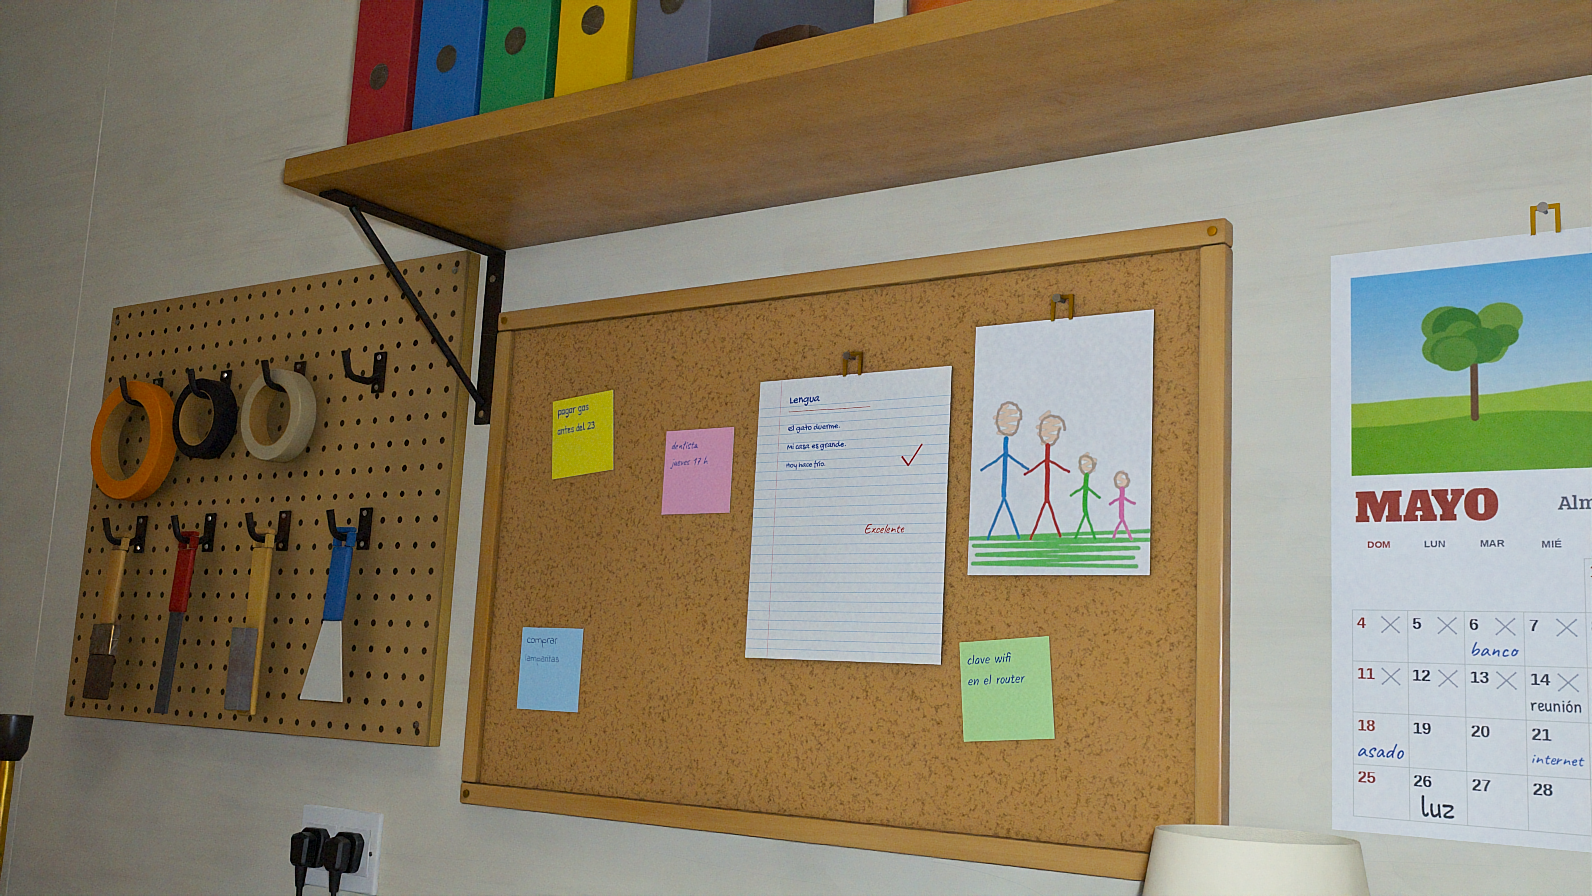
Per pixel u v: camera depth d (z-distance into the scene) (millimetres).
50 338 2057
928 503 1254
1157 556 1142
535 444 1513
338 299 1704
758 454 1357
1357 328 1098
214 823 1716
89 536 1899
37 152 2149
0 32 2259
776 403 1355
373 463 1630
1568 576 998
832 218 1373
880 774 1243
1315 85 1078
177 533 1729
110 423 1859
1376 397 1083
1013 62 1065
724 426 1386
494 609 1509
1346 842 885
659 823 1351
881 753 1246
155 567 1814
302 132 1821
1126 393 1173
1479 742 1011
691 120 1204
